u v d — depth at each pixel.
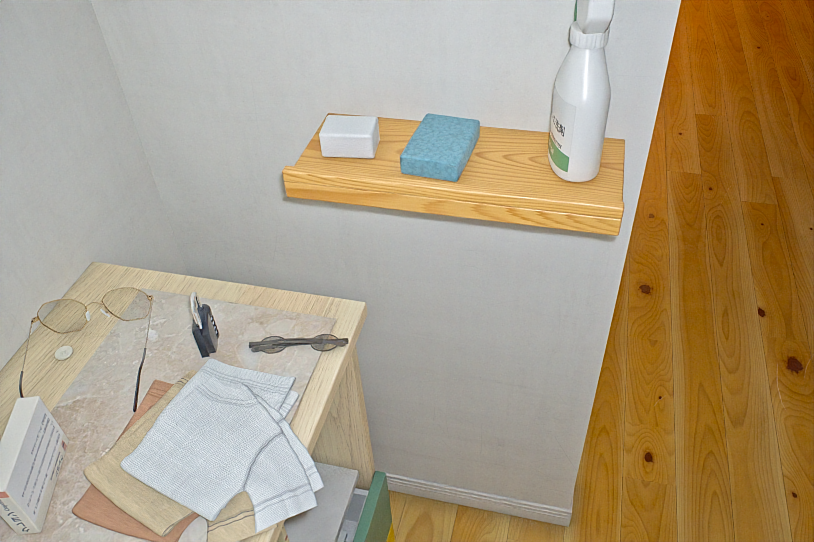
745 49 2.853
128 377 0.757
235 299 0.843
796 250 1.946
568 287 0.963
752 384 1.618
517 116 0.804
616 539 1.362
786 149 2.312
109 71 0.893
